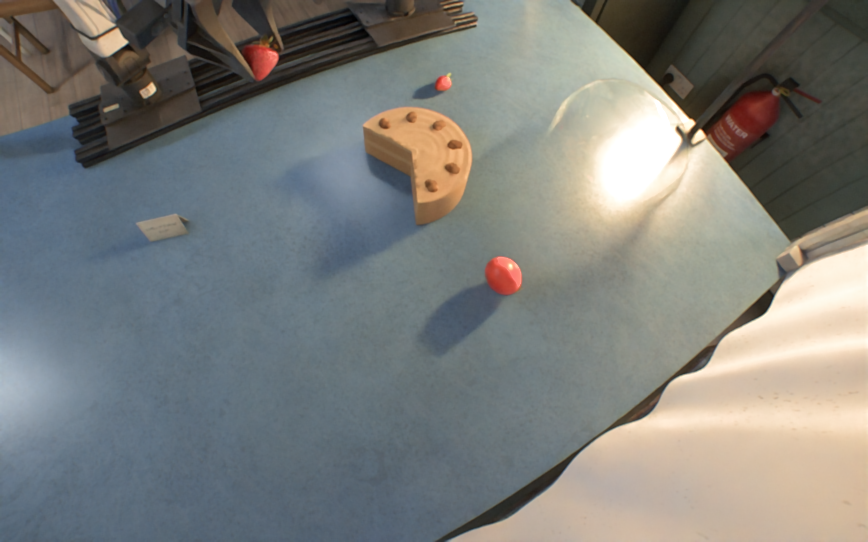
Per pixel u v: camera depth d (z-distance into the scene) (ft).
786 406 1.138
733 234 2.441
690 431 1.301
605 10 3.761
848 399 0.990
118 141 2.189
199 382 1.804
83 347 1.799
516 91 2.748
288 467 1.696
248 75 1.288
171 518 1.545
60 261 1.968
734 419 1.214
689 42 4.739
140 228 1.973
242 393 1.809
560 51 2.995
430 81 2.714
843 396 1.011
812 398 1.089
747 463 0.927
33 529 1.482
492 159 2.481
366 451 1.762
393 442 1.790
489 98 2.694
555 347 2.039
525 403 1.912
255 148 2.376
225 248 2.099
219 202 2.207
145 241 2.068
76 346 1.797
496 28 3.037
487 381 1.943
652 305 2.178
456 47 2.890
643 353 2.059
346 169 2.363
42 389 1.699
